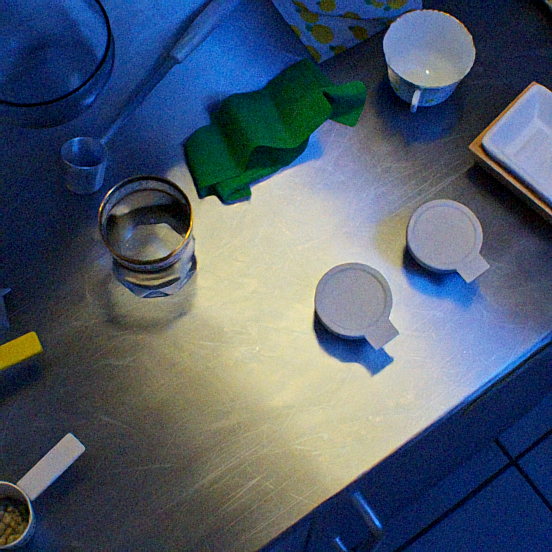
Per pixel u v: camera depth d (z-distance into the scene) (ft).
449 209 3.319
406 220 3.429
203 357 3.269
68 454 3.029
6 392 3.223
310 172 3.480
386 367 3.267
